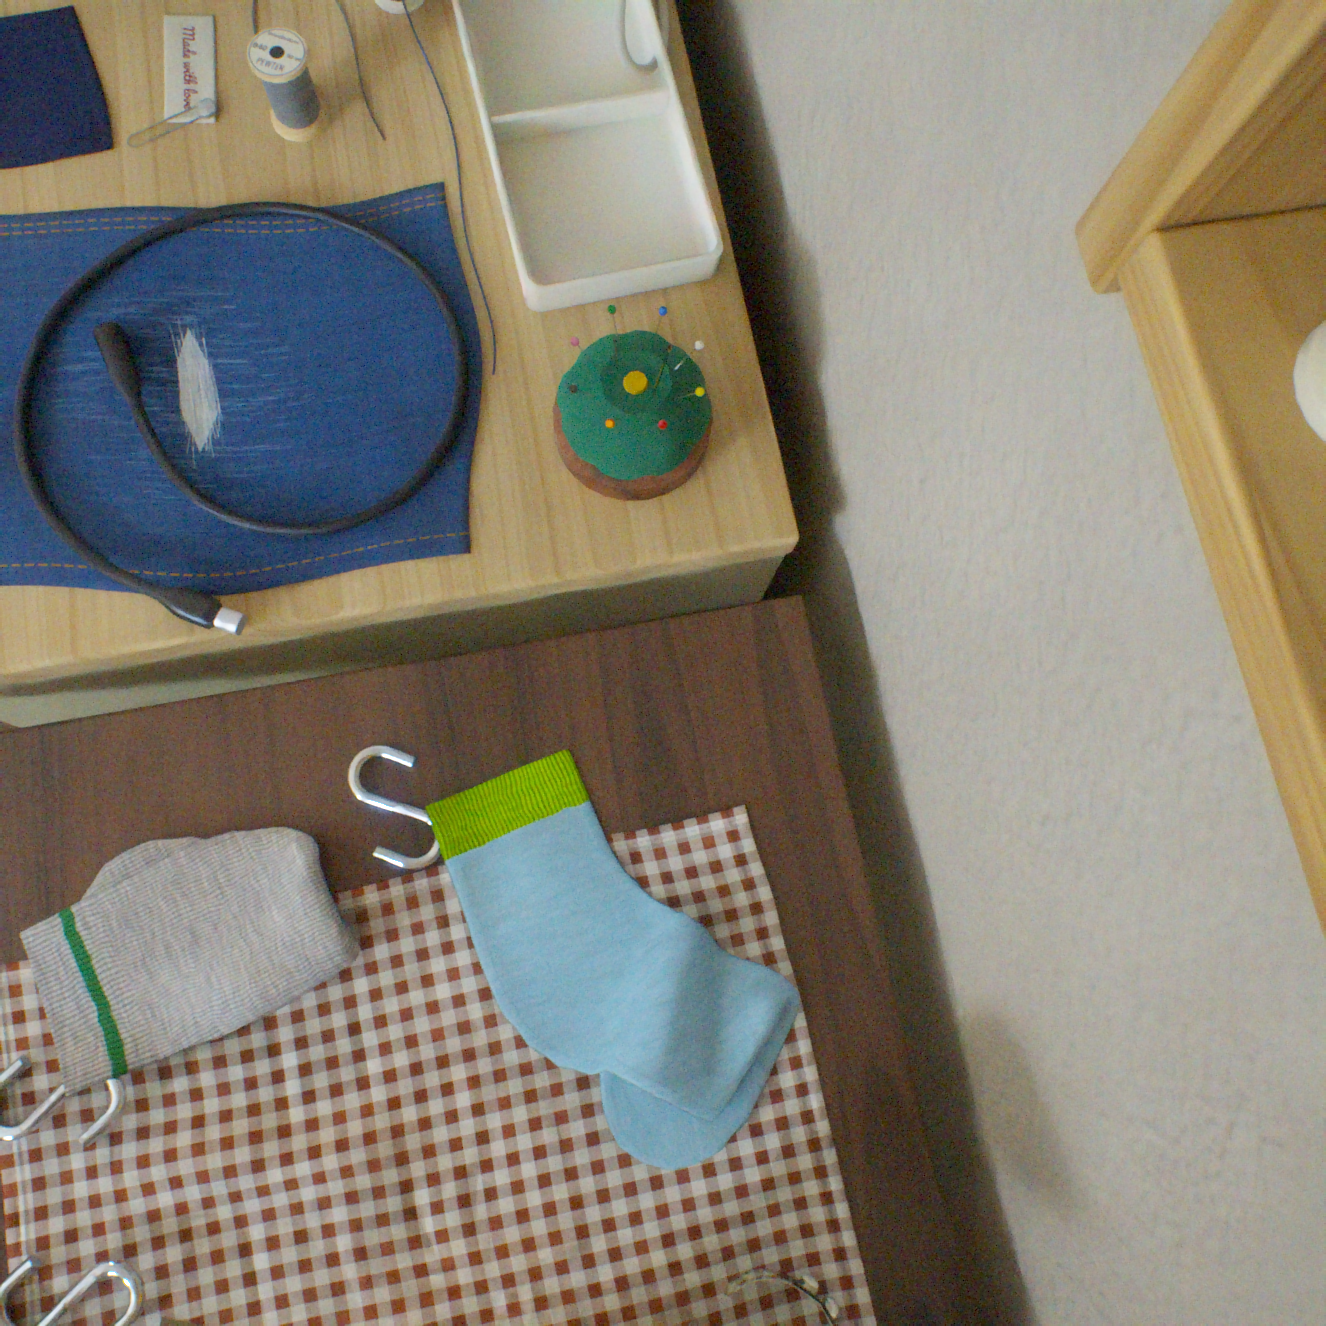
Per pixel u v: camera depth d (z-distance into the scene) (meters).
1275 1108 0.282
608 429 0.495
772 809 0.528
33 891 0.505
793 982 0.508
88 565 0.516
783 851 0.524
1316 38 0.131
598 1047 0.493
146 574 0.516
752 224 0.643
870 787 0.604
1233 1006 0.293
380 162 0.571
